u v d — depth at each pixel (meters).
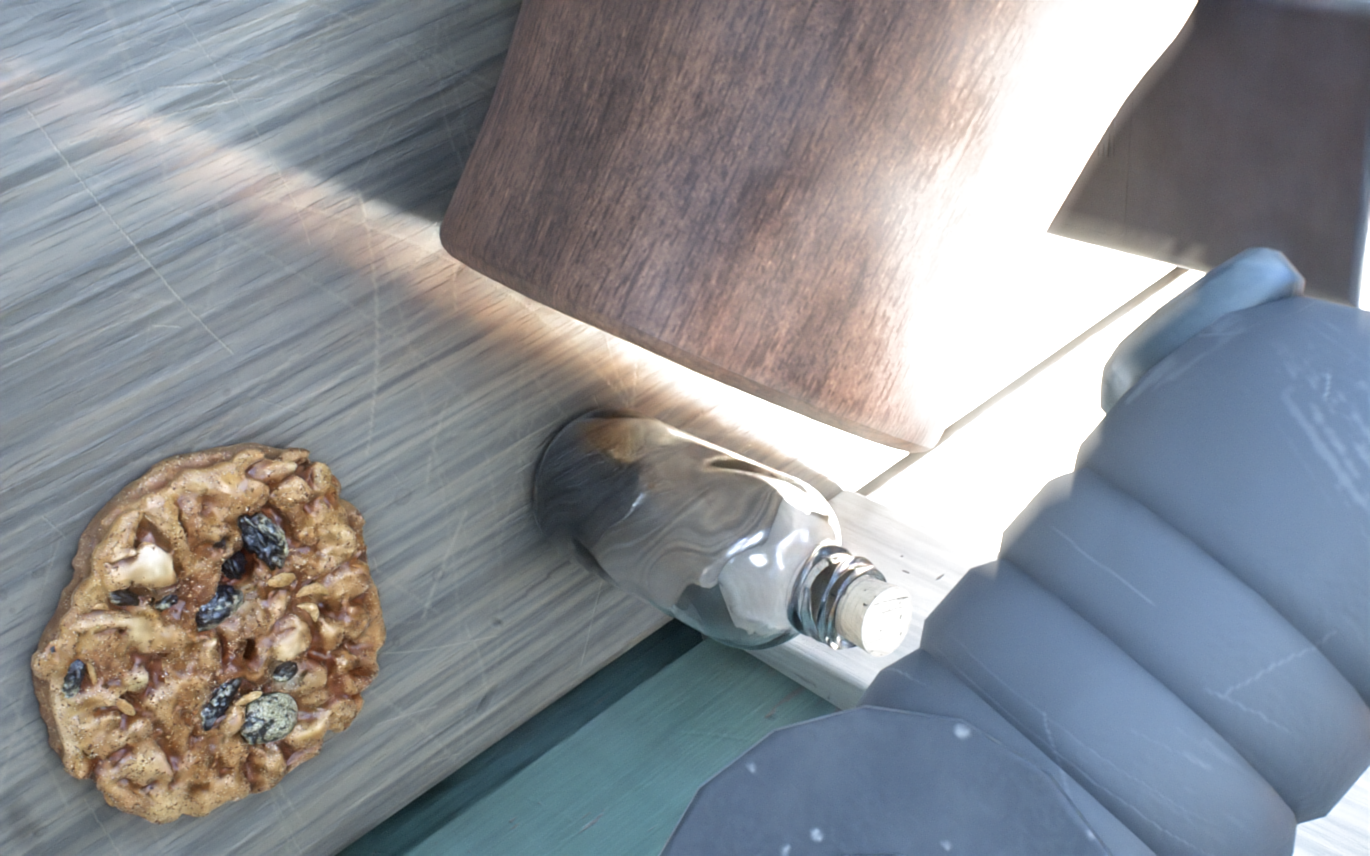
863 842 0.060
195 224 0.354
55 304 0.340
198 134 0.350
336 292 0.379
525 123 0.326
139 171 0.344
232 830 0.399
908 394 0.326
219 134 0.352
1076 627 0.062
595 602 0.453
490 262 0.322
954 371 0.337
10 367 0.338
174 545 0.358
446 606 0.422
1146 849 0.060
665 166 0.304
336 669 0.392
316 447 0.387
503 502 0.425
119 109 0.338
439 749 0.433
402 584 0.412
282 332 0.374
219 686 0.376
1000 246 0.330
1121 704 0.060
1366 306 0.417
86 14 0.329
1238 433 0.062
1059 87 0.320
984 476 0.544
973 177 0.317
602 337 0.431
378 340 0.390
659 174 0.303
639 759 0.438
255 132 0.357
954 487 0.536
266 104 0.357
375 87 0.372
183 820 0.390
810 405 0.314
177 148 0.348
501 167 0.328
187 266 0.356
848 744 0.061
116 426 0.355
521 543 0.432
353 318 0.384
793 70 0.302
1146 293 0.578
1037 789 0.060
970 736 0.060
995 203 0.323
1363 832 0.360
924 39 0.304
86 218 0.339
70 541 0.355
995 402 0.540
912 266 0.317
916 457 0.522
